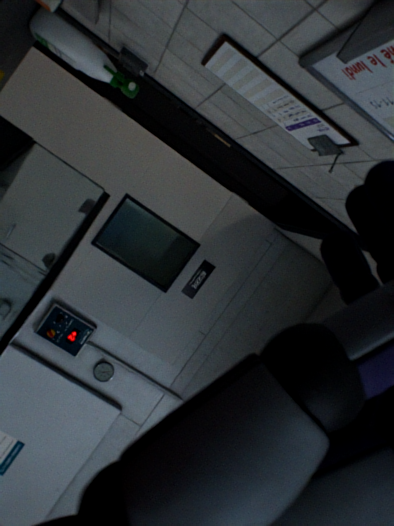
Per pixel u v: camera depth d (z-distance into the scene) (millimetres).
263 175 2702
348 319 120
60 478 2970
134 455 117
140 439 121
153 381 3033
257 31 865
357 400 115
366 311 120
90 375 2984
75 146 2495
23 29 1181
